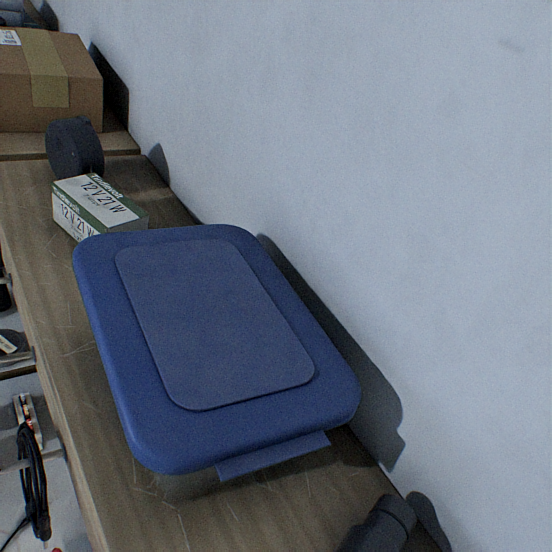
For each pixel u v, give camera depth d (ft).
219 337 1.268
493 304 1.055
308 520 1.290
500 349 1.059
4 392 2.983
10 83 2.375
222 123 1.886
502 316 1.042
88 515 1.459
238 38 1.695
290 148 1.557
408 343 1.279
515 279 1.003
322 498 1.344
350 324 1.460
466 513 1.213
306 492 1.348
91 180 1.990
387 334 1.338
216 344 1.248
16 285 2.068
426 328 1.220
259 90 1.644
